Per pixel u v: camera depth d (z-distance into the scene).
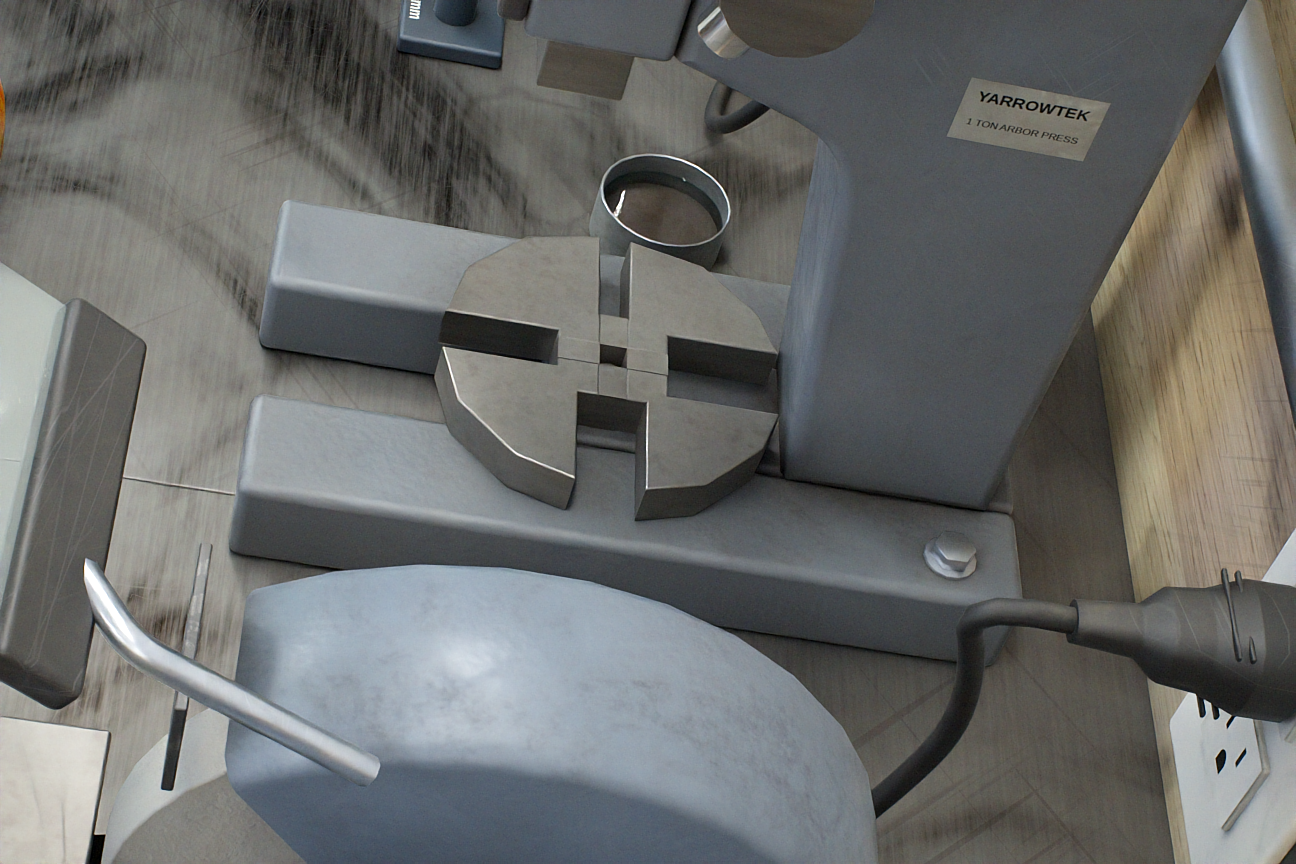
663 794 0.492
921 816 0.816
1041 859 0.815
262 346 0.884
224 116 0.955
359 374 0.886
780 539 0.833
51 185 0.912
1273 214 0.768
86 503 0.462
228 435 0.855
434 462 0.822
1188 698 0.701
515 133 0.985
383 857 0.507
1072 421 0.949
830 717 0.543
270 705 0.462
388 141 0.966
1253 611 0.622
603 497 0.828
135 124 0.941
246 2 0.999
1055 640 0.877
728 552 0.824
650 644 0.511
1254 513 0.807
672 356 0.867
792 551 0.831
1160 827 0.834
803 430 0.830
